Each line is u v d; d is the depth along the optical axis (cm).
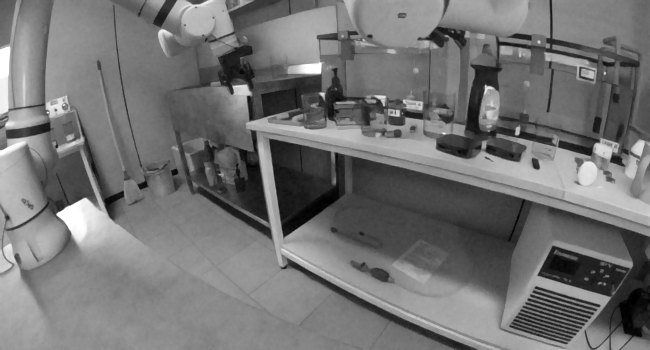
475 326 67.7
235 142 119.9
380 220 131.9
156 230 157.7
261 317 32.1
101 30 149.7
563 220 51.7
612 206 27.8
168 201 196.2
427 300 82.3
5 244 90.5
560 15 58.1
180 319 30.7
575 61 61.3
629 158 34.7
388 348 81.4
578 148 52.1
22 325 20.3
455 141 55.1
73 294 30.8
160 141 228.1
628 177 35.1
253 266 128.1
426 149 57.5
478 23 24.1
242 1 146.2
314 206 180.9
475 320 69.9
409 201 140.2
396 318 93.9
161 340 26.9
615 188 32.0
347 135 70.4
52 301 27.8
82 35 137.3
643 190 24.7
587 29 52.1
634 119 44.0
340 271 100.9
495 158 50.6
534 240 62.6
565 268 44.4
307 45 144.6
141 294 34.1
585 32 53.3
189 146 232.2
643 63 37.7
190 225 163.7
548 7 60.2
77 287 32.6
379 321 93.6
